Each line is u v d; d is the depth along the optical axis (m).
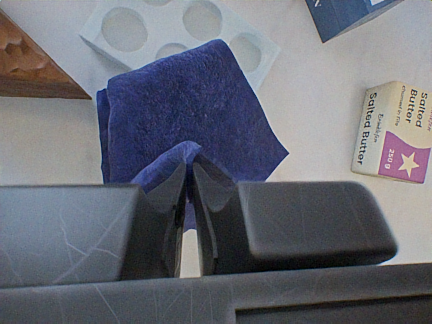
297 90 0.266
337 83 0.277
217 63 0.203
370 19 0.259
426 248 0.322
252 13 0.250
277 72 0.260
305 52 0.266
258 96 0.256
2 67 0.147
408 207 0.311
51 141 0.214
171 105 0.203
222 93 0.213
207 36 0.240
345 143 0.284
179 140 0.217
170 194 0.086
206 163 0.168
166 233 0.060
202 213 0.081
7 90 0.179
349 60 0.279
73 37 0.213
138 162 0.199
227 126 0.222
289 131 0.267
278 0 0.255
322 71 0.272
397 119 0.250
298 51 0.264
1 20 0.146
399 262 0.313
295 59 0.264
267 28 0.254
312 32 0.266
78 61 0.215
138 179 0.172
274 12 0.255
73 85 0.168
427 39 0.303
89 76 0.218
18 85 0.165
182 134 0.216
